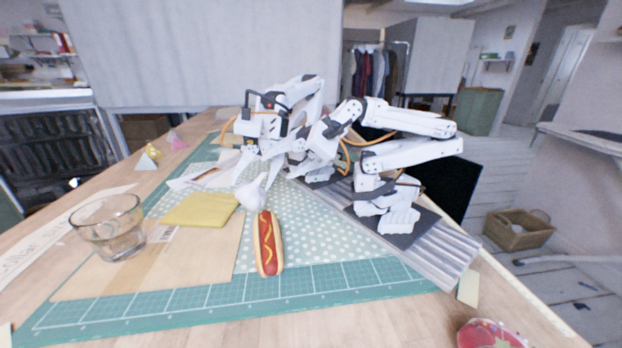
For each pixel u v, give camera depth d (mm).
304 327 272
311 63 1776
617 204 1279
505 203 2150
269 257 326
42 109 1706
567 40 4497
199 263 348
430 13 4545
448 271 309
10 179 1746
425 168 1502
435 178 1446
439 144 309
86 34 1480
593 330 1107
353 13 4343
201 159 736
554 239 1586
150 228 420
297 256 369
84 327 264
